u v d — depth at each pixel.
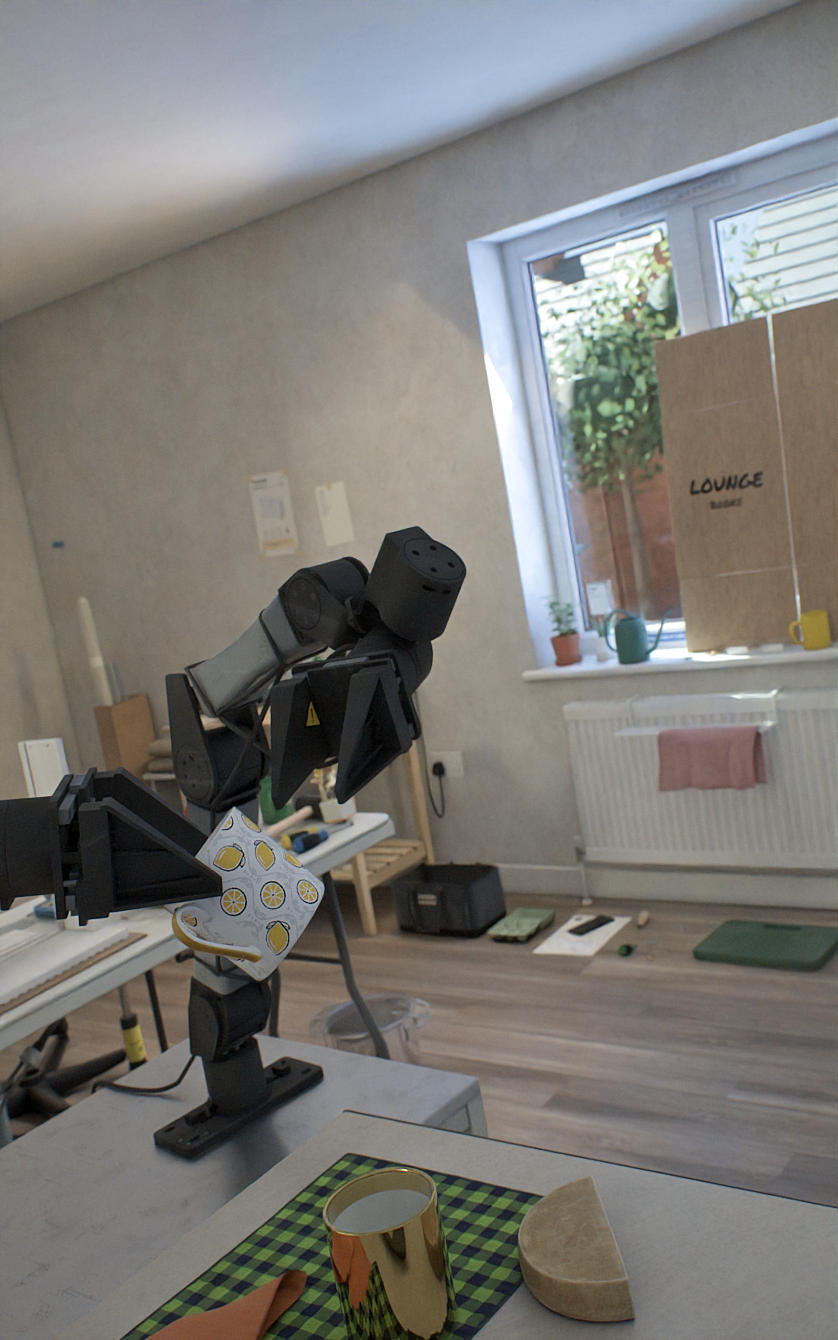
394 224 4.516
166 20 2.759
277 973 3.328
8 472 6.031
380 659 1.040
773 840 4.024
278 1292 0.997
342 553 4.973
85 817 0.840
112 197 4.126
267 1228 1.093
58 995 2.330
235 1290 1.016
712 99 3.761
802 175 3.863
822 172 3.827
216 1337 0.943
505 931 4.350
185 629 5.602
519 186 4.194
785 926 3.930
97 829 0.842
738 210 4.001
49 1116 3.726
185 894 0.874
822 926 3.862
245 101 3.425
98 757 6.159
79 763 6.251
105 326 5.510
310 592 1.152
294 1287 0.998
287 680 1.077
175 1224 1.245
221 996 1.383
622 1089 3.211
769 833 4.033
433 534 4.693
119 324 5.456
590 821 4.423
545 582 4.618
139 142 3.595
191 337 5.219
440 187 4.373
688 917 4.218
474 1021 3.772
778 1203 0.986
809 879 4.067
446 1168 1.131
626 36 3.548
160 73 3.077
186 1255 1.081
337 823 3.074
